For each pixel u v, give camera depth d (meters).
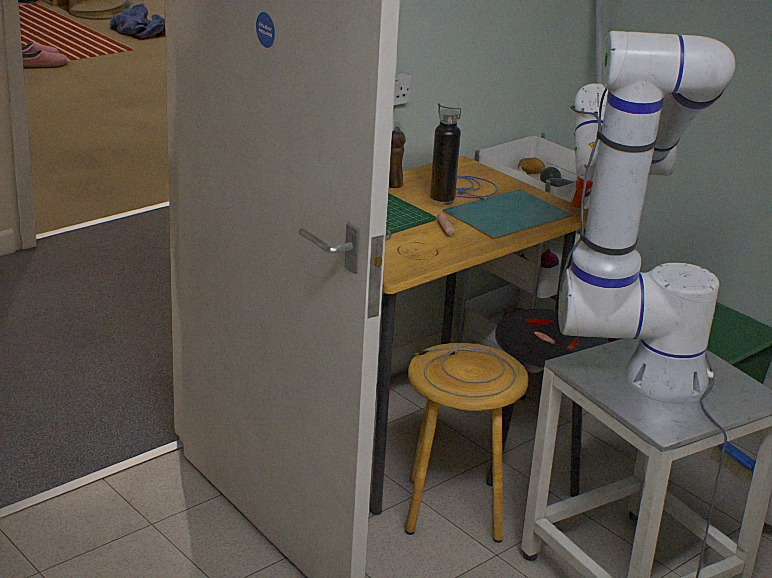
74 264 4.807
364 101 2.568
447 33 3.787
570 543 3.237
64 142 5.941
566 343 3.533
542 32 4.070
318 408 3.009
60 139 5.973
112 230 5.098
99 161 5.753
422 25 3.707
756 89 3.913
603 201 2.780
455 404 3.231
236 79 2.961
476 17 3.844
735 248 4.126
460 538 3.451
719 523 3.578
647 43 2.591
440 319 4.276
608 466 3.800
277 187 2.925
